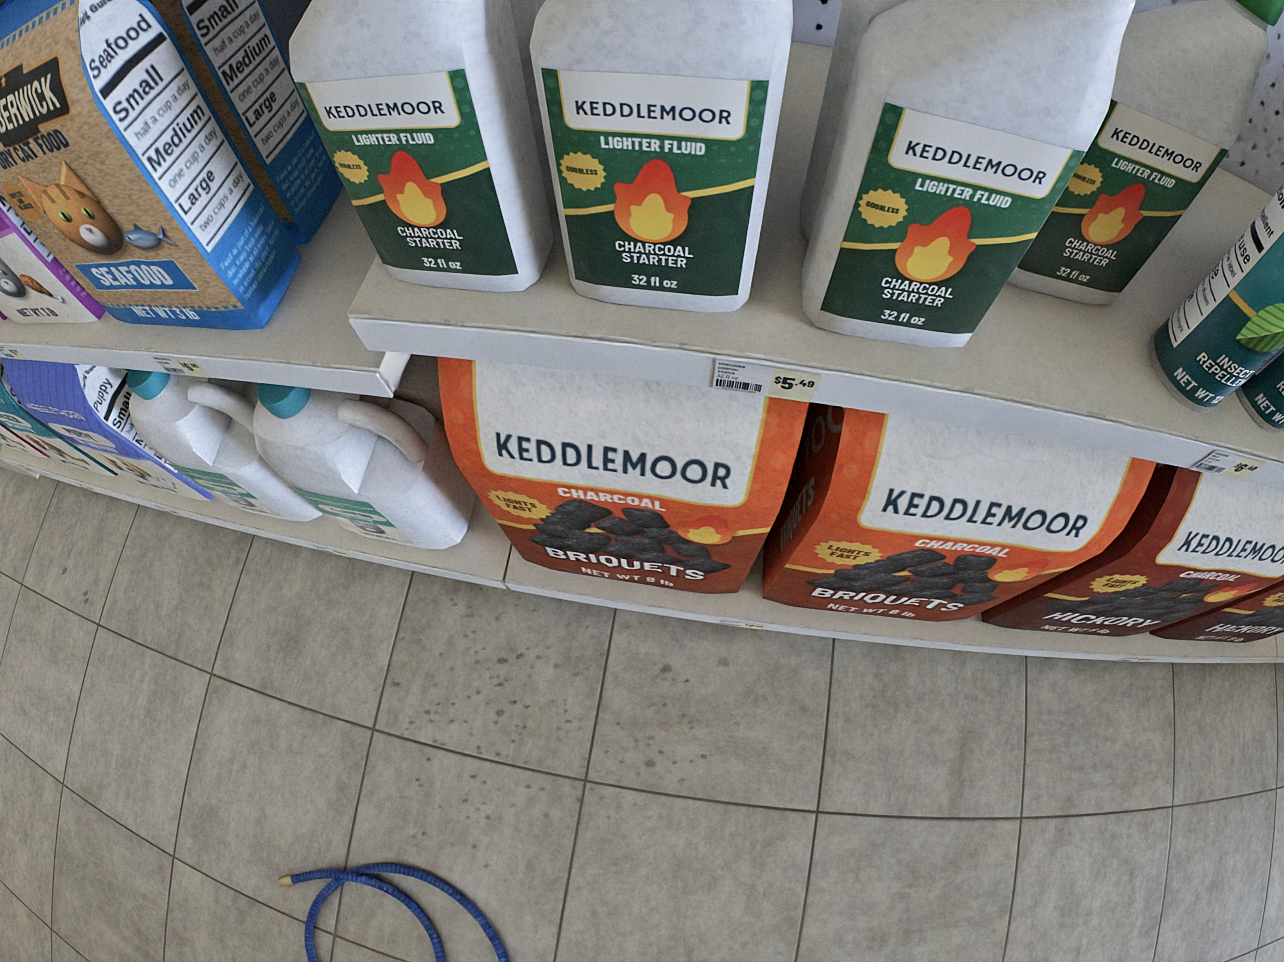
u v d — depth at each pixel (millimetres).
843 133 229
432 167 247
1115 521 404
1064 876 659
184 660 812
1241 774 680
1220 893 595
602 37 185
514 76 233
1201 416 294
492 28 201
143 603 850
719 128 213
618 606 736
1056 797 711
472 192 260
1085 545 426
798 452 572
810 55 446
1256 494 370
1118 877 645
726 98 200
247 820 712
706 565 604
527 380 419
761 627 720
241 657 818
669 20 177
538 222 307
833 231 258
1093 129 175
